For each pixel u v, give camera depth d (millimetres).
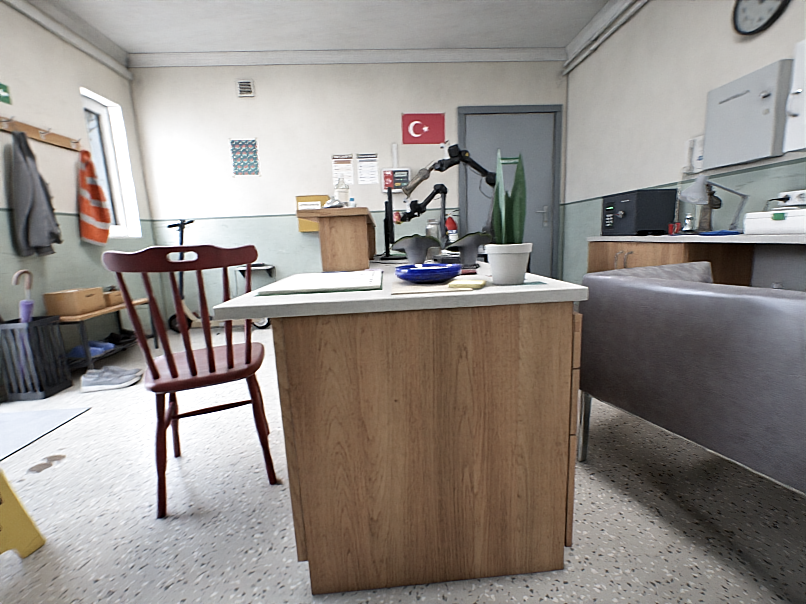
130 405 2055
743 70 1965
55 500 1289
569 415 878
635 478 1276
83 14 2792
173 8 2776
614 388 1181
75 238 2790
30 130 2449
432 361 822
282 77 3583
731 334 862
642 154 2764
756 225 1633
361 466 854
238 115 3614
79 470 1462
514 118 3786
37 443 1683
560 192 3962
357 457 849
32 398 2181
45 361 2209
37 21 2535
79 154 2867
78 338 2769
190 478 1383
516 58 3685
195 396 2142
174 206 3716
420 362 820
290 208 3797
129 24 2947
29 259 2415
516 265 854
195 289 3869
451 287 846
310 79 3604
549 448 880
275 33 3176
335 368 809
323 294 859
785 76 1723
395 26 3153
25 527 1062
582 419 1351
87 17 2830
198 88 3548
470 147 3805
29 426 1838
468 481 880
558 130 3821
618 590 882
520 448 874
